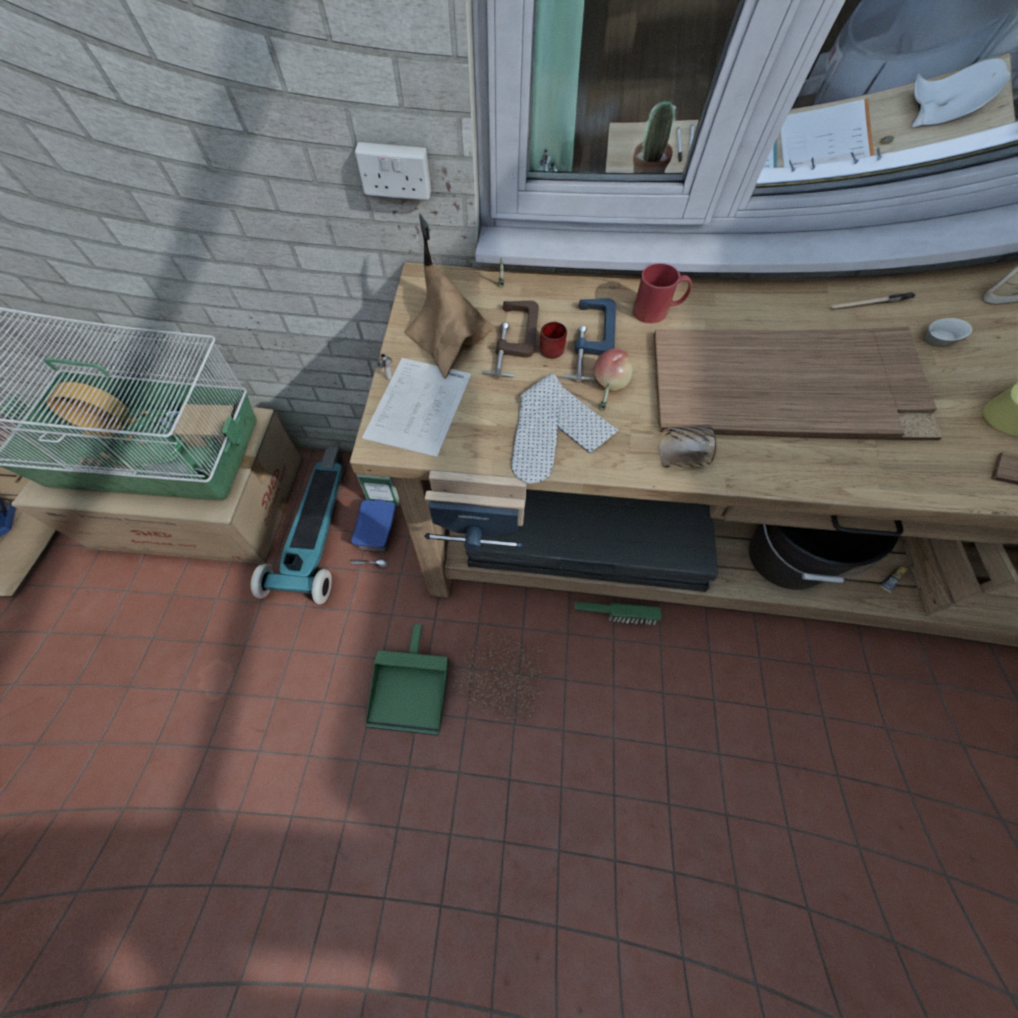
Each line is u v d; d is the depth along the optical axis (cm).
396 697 180.0
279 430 204.7
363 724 176.7
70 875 163.8
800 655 184.4
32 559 205.0
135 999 152.5
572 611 192.5
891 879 158.9
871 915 155.7
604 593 179.2
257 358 186.3
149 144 134.5
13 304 183.4
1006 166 129.8
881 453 115.3
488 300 139.9
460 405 124.3
